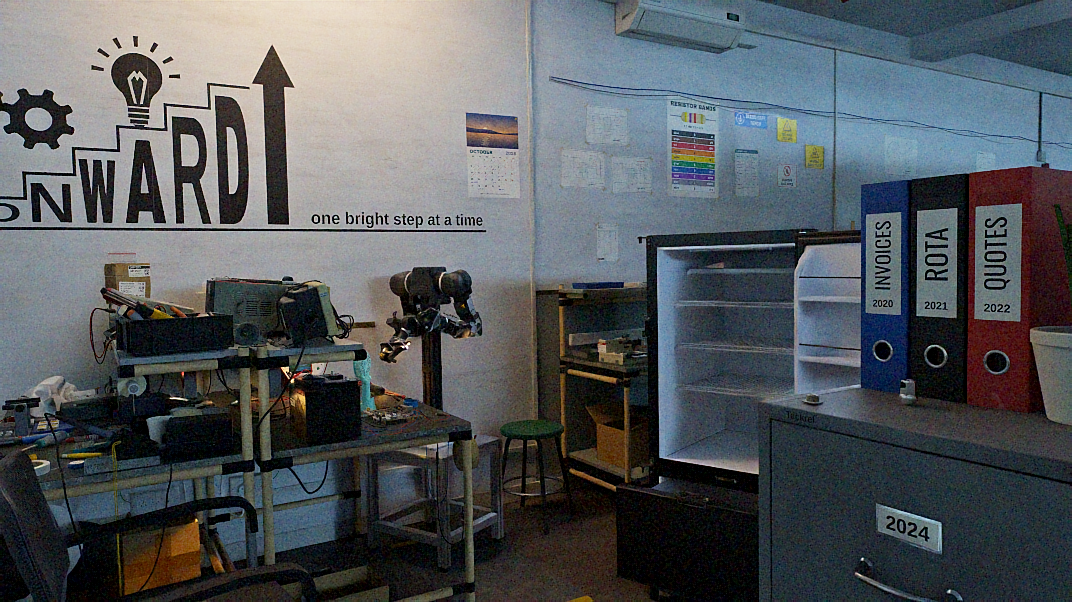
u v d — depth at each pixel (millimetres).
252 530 1908
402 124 3490
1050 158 6744
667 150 4349
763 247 2419
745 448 2768
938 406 1005
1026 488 765
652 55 4269
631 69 4192
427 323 2856
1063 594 739
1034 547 761
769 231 2372
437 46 3570
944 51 5381
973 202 998
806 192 5007
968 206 1013
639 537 2437
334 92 3318
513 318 3841
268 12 3160
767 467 1058
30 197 2742
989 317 987
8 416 2463
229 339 2025
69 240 2810
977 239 996
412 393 3561
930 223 1050
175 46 2978
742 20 4346
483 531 3436
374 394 2929
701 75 4472
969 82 6006
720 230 4598
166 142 2972
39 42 2741
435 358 3201
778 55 4820
